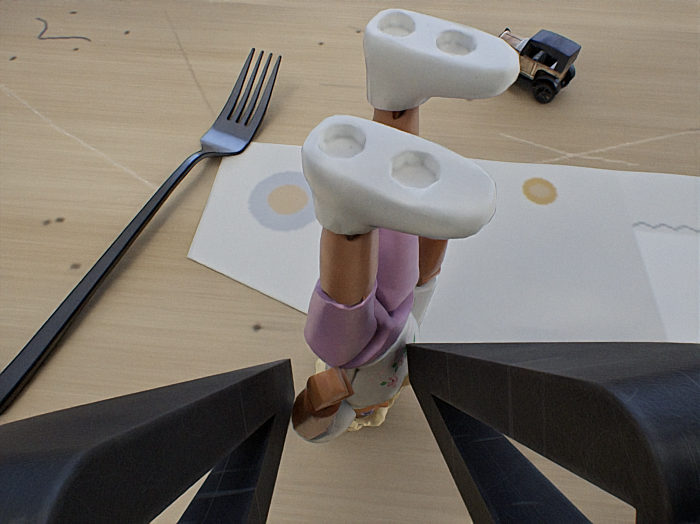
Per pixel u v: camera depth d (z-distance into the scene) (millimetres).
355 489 146
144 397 60
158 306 182
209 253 196
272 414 87
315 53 280
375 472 149
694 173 227
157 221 206
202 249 197
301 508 143
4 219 205
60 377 165
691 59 282
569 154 234
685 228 207
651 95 262
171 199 213
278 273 191
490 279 190
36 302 182
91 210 209
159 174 222
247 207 210
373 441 155
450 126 244
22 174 220
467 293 186
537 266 194
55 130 238
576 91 263
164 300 183
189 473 51
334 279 62
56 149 230
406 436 156
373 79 59
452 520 142
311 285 188
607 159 232
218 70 269
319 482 147
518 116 250
